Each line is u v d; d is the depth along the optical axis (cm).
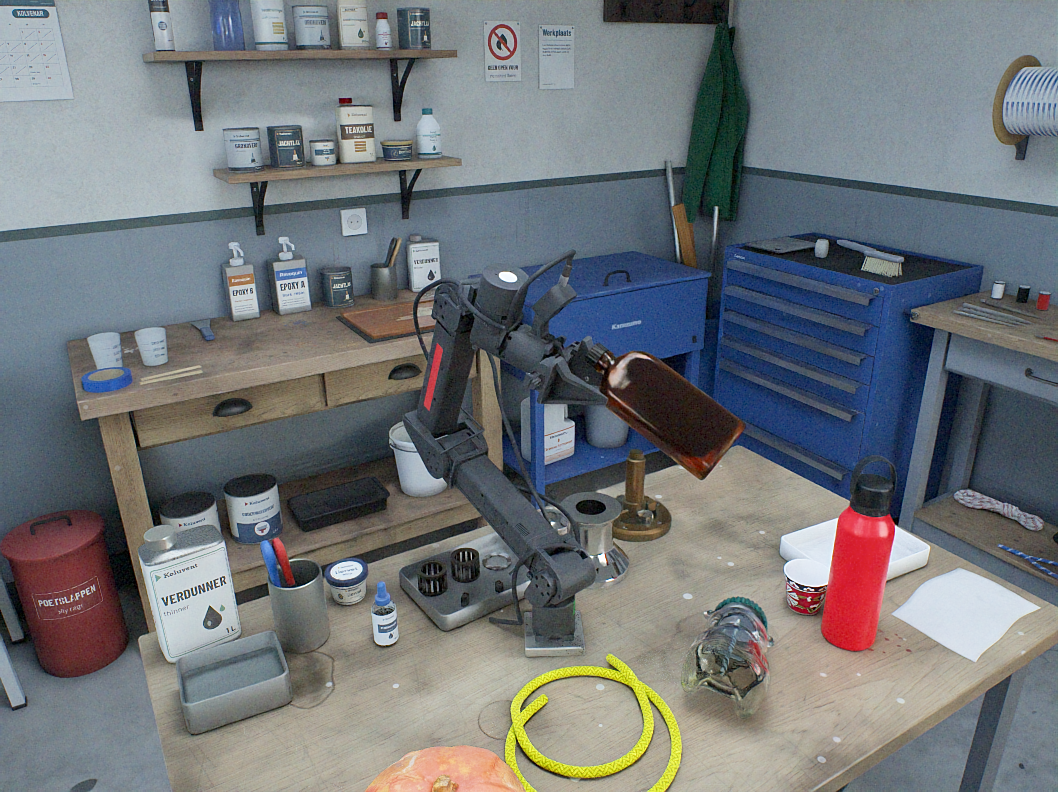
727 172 318.5
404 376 232.3
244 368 205.8
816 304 252.5
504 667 108.5
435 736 97.3
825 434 260.2
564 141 294.5
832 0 276.1
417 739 96.9
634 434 314.2
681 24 304.6
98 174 220.9
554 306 98.7
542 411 268.2
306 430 277.9
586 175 304.1
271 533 240.3
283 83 238.3
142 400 193.7
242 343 225.0
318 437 281.2
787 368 264.1
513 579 110.9
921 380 251.2
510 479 326.1
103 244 227.0
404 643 113.4
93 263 227.2
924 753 192.4
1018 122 211.4
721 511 146.0
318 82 243.4
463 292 107.1
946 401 263.2
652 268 292.9
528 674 107.2
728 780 90.6
